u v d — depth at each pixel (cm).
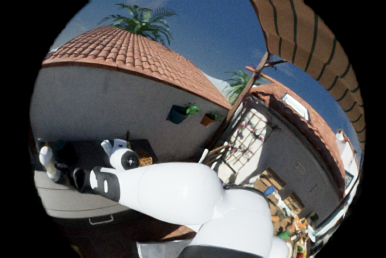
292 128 107.5
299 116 128.0
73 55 42.9
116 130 66.1
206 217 9.7
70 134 35.5
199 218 9.4
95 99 41.8
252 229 6.6
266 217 8.3
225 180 170.7
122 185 14.6
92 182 18.5
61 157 22.9
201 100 108.8
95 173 19.2
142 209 12.9
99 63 30.2
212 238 6.8
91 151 45.4
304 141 94.7
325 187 60.0
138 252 32.8
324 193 57.7
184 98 92.5
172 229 73.8
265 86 198.9
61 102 21.4
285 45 59.5
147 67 173.3
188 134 136.3
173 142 126.5
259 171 153.0
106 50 108.8
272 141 141.3
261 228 6.6
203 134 163.5
